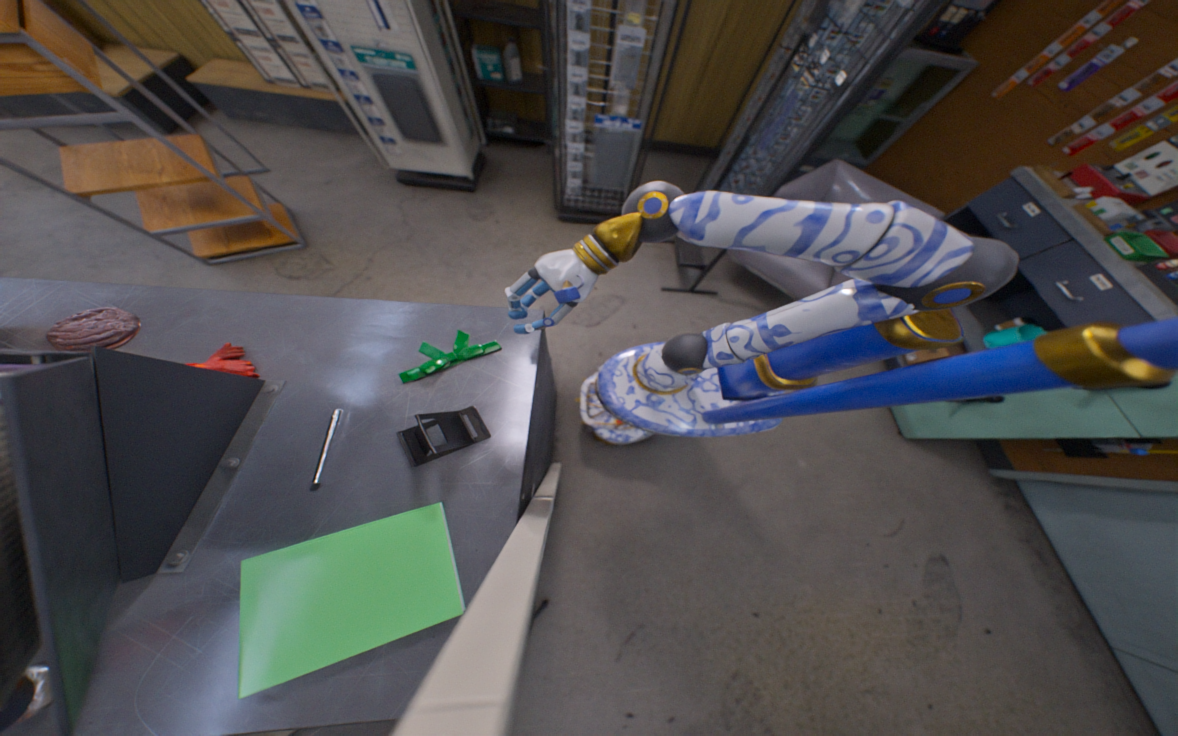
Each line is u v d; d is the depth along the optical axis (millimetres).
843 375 1753
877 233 253
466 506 393
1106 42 1323
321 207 1830
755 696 1069
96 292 459
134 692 289
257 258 1615
